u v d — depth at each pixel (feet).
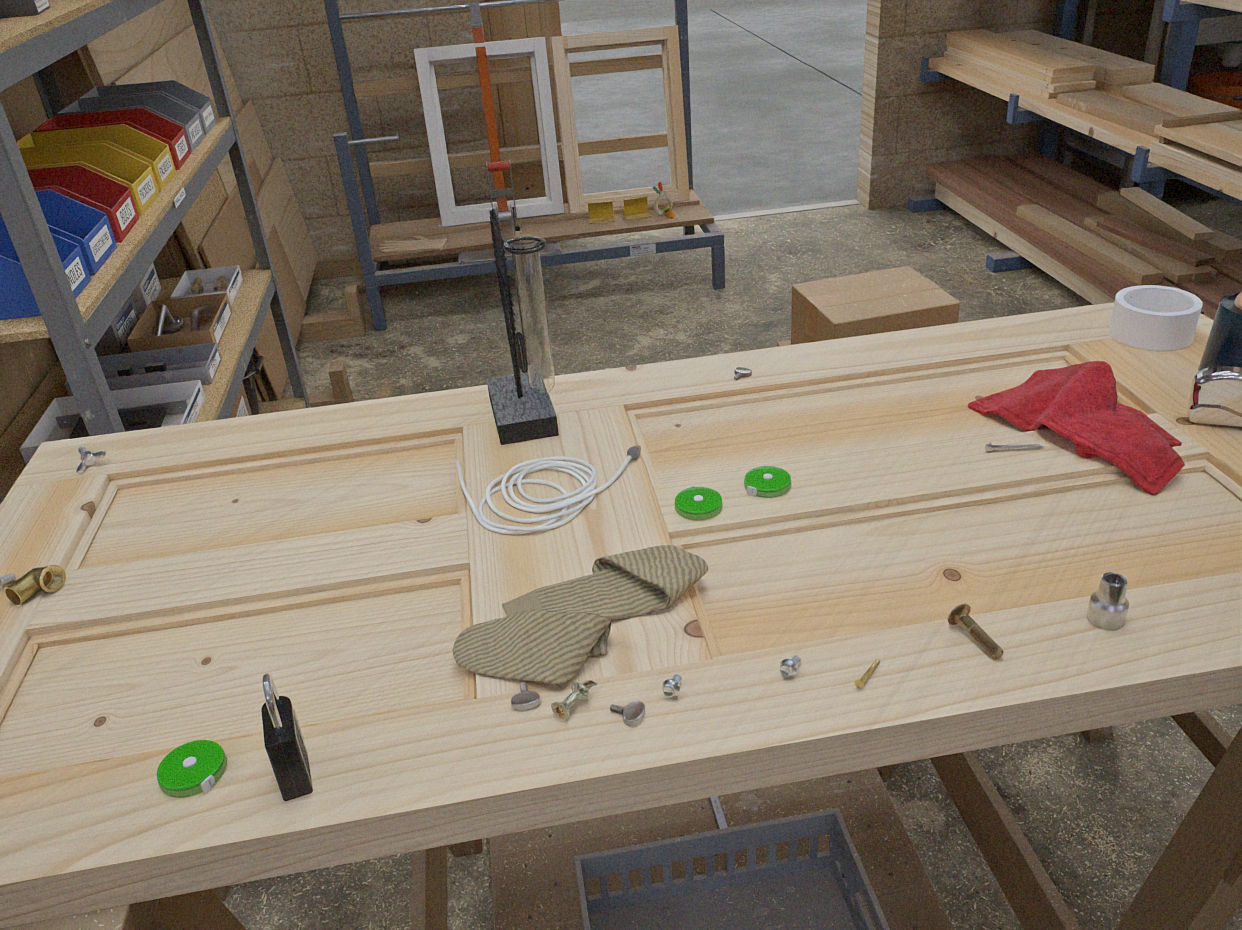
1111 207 11.568
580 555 3.315
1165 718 5.994
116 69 8.467
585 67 12.024
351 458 4.048
